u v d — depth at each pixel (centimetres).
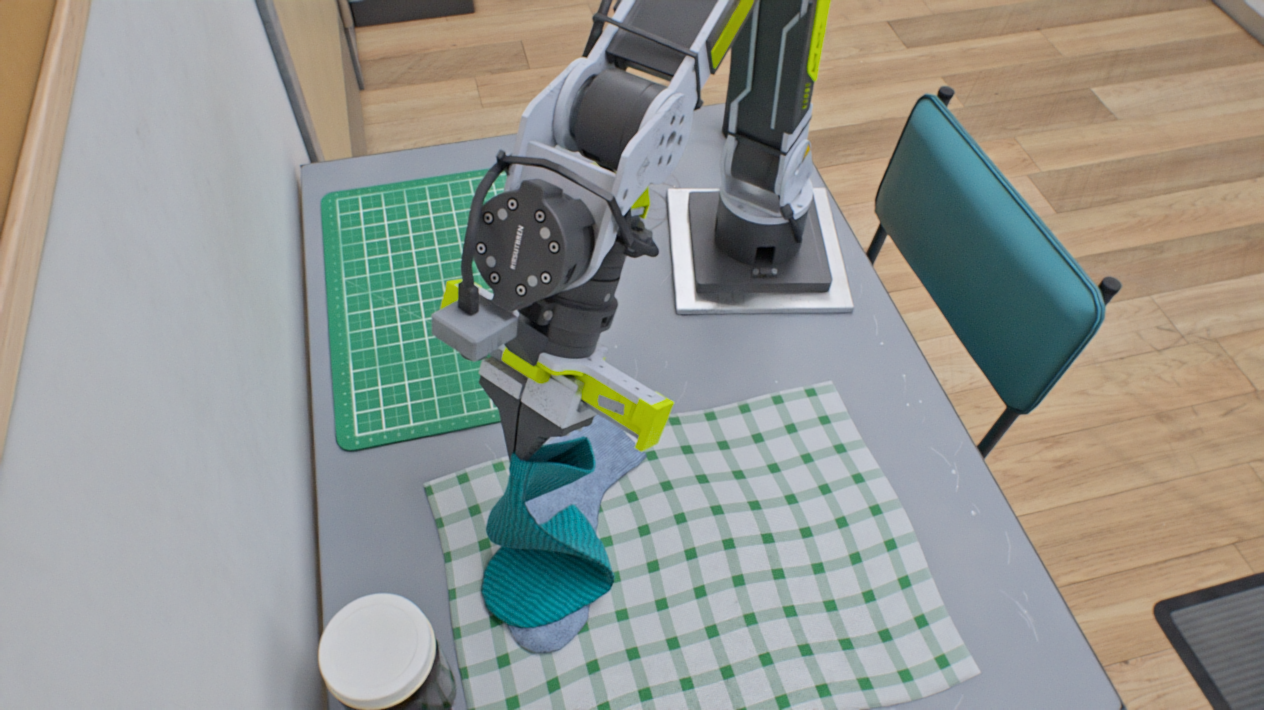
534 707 67.8
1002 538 77.0
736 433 83.0
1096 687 69.4
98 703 35.0
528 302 49.3
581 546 71.2
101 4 50.7
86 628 35.2
